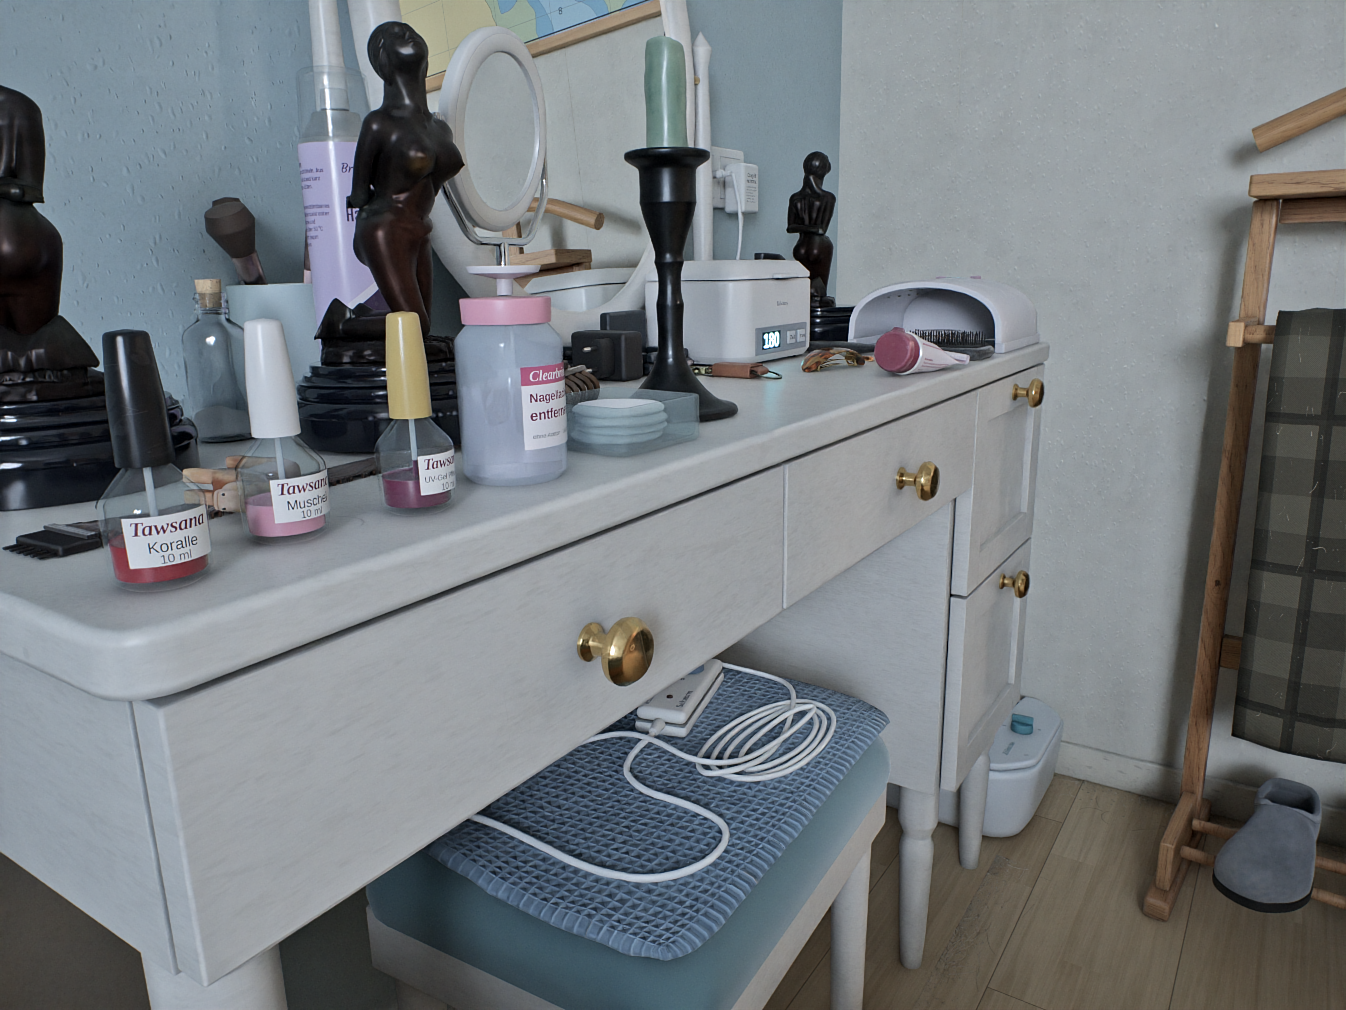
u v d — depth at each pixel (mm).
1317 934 1239
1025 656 1636
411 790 388
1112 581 1530
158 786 307
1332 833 1419
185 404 734
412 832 392
